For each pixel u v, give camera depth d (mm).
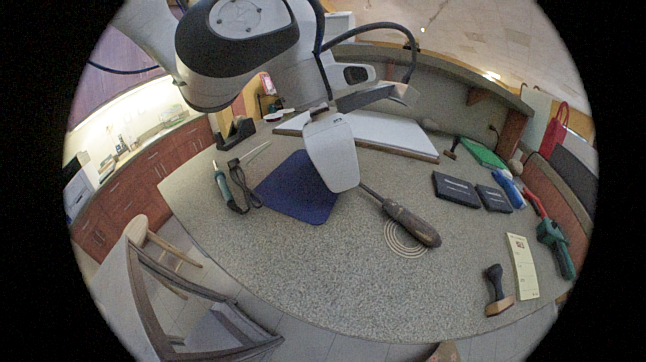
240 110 1230
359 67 141
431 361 194
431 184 263
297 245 168
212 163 317
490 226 163
